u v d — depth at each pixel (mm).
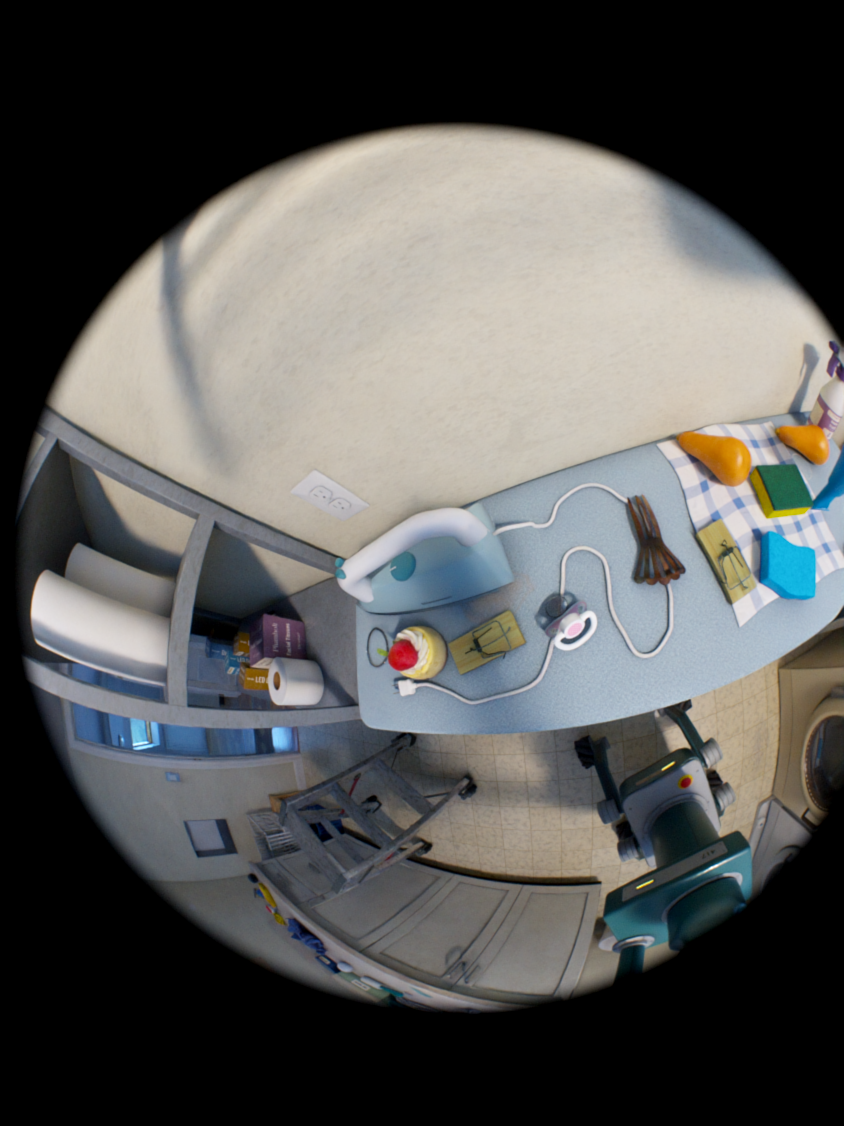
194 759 874
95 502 156
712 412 230
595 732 896
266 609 788
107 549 279
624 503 305
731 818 339
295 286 102
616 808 474
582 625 267
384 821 1165
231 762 1115
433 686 351
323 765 1531
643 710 225
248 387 176
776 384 123
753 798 315
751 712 533
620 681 249
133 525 268
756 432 199
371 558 296
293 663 496
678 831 243
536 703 288
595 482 333
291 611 685
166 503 224
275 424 232
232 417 200
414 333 175
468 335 182
